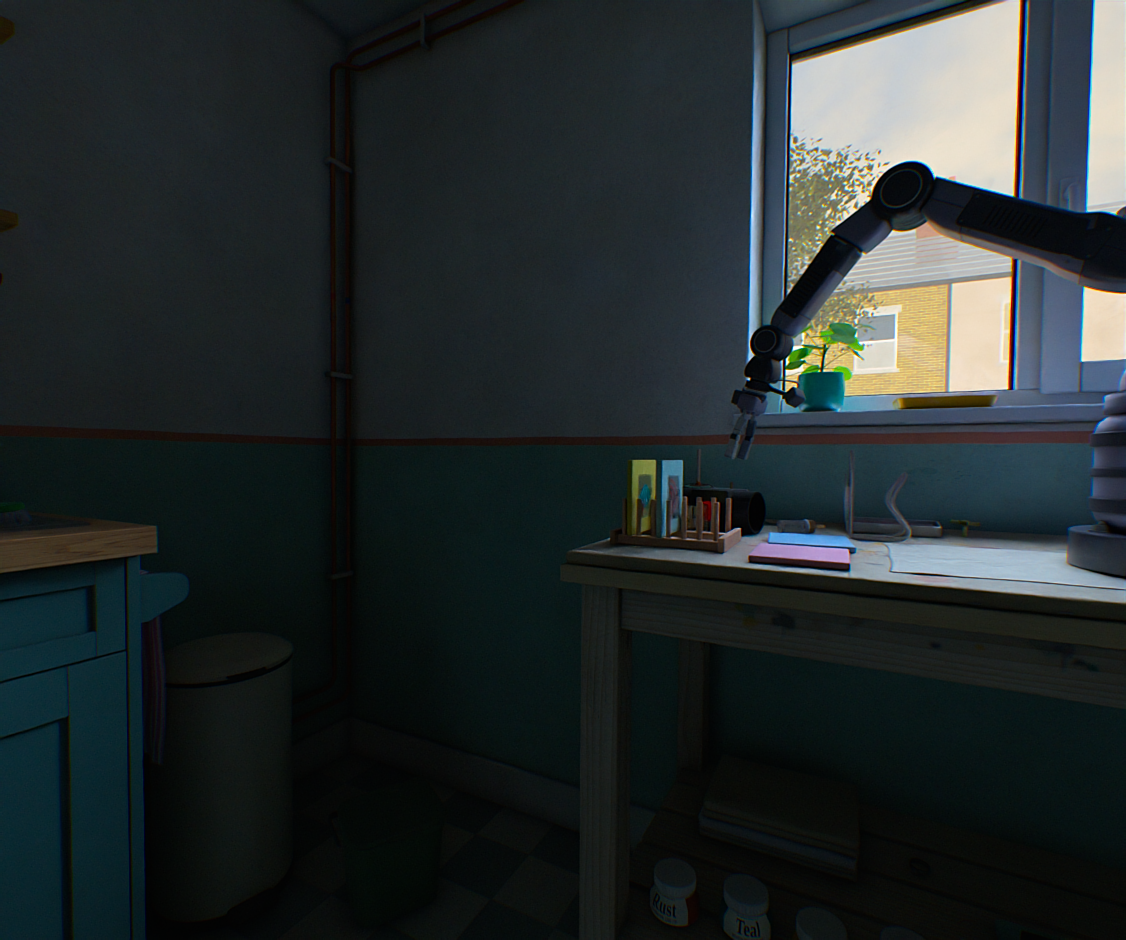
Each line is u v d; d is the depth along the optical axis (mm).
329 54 1818
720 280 1331
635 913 887
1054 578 654
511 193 1596
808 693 1260
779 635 726
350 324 1904
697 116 1348
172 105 1412
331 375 1811
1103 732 1029
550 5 1526
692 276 1362
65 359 1233
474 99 1648
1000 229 771
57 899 778
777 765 1294
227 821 1205
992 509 1099
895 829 1094
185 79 1437
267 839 1268
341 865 1393
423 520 1772
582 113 1488
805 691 1263
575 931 1205
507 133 1598
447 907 1266
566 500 1534
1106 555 676
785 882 955
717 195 1330
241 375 1582
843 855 958
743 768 1168
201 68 1471
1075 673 591
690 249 1363
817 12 1367
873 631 676
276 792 1290
